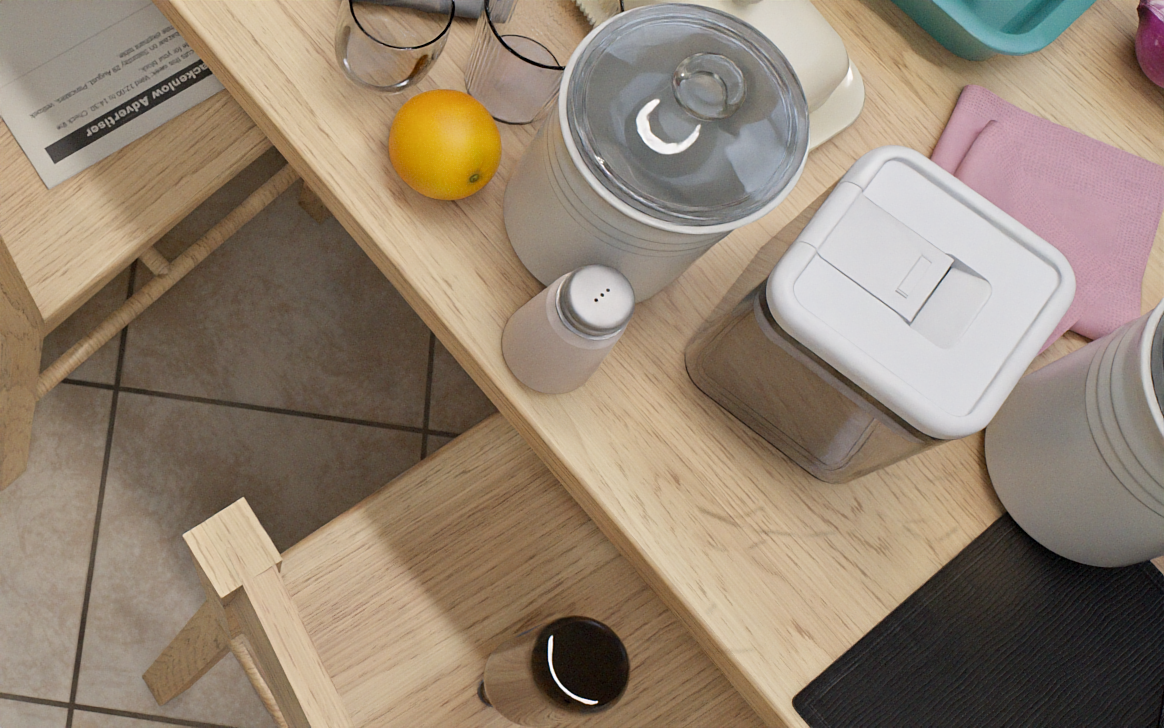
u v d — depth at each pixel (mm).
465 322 988
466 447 1262
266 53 1047
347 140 1027
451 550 1236
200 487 1709
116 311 1557
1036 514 920
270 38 1050
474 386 1746
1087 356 883
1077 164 1020
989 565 937
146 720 1633
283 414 1736
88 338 1547
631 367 979
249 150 1344
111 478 1713
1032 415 911
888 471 959
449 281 997
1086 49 1049
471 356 984
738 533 947
